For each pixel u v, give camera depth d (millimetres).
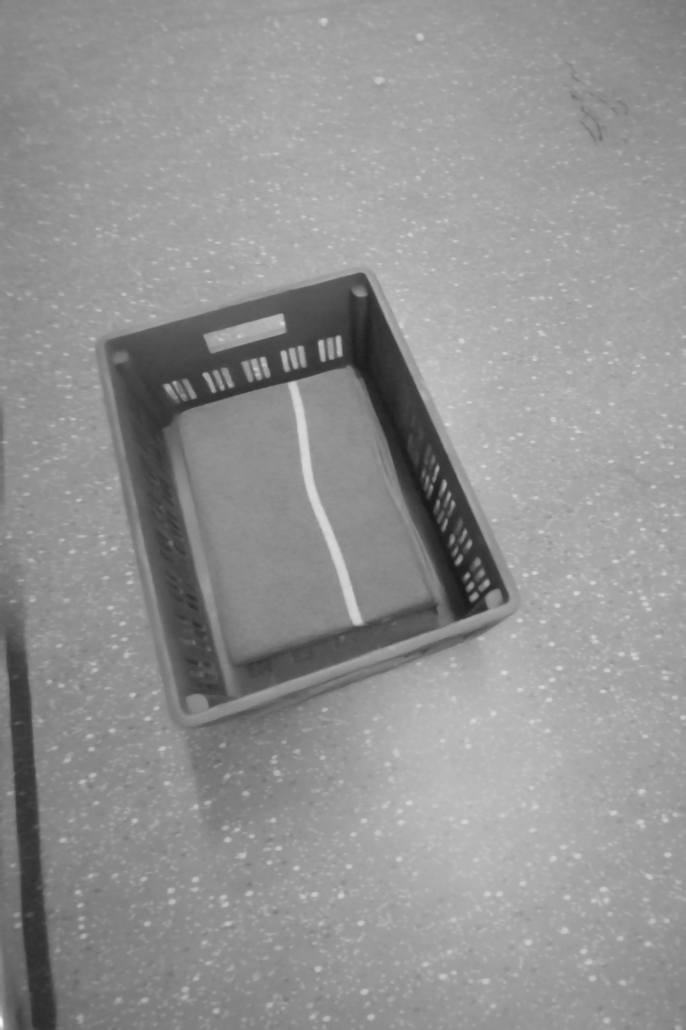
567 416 704
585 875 520
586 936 501
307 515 572
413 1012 480
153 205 833
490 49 983
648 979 489
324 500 579
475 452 684
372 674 565
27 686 579
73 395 710
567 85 947
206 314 551
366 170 864
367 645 586
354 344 667
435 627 594
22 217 824
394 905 510
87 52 974
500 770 553
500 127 904
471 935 502
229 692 568
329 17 1015
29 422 695
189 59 966
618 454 684
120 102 922
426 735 565
